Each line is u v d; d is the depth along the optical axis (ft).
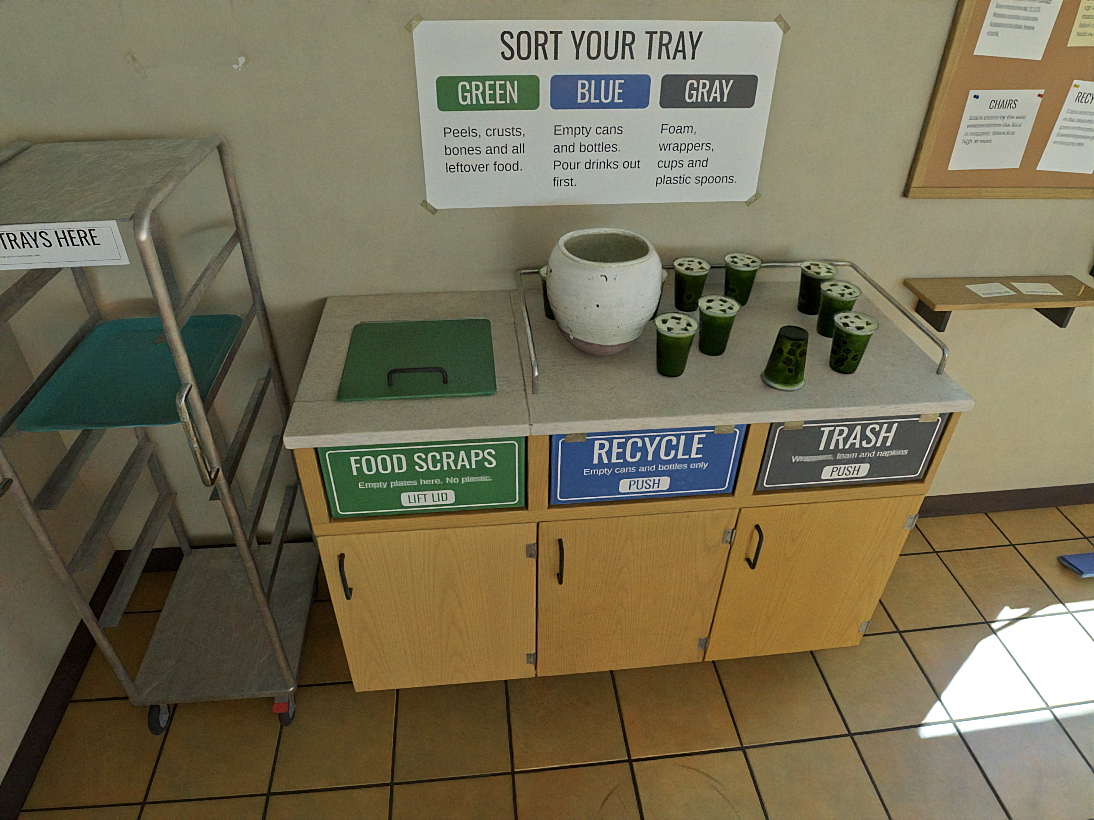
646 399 4.849
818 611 6.196
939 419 5.050
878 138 5.789
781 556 5.701
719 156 5.728
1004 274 6.701
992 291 6.402
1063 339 7.250
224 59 4.915
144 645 6.860
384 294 6.106
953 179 6.028
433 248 5.917
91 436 5.347
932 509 8.527
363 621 5.580
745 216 6.066
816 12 5.175
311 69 5.022
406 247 5.884
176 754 5.966
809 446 5.053
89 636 6.795
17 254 3.624
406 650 5.851
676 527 5.361
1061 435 8.077
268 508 7.342
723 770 5.967
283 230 5.679
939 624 7.248
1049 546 8.184
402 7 4.863
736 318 5.850
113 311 5.900
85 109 4.983
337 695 6.483
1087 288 6.531
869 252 6.402
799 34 5.253
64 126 5.029
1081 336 7.255
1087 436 8.141
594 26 5.067
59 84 4.867
